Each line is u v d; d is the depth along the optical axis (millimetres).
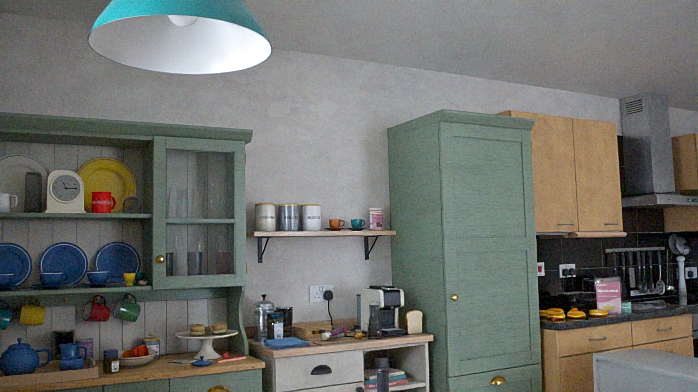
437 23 2937
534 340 3243
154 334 2798
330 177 3333
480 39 3176
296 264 3194
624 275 4311
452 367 2976
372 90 3509
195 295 2884
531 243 3291
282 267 3156
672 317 3699
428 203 3144
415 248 3239
